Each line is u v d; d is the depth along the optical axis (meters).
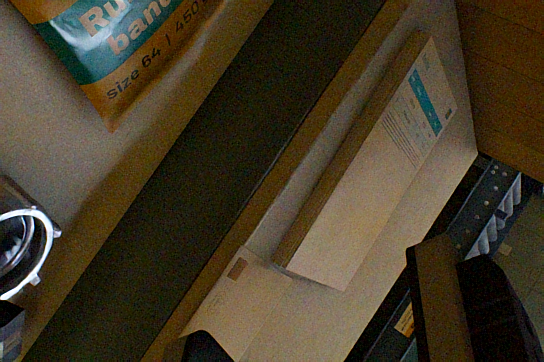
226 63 0.677
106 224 0.650
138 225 0.692
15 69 0.484
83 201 0.608
